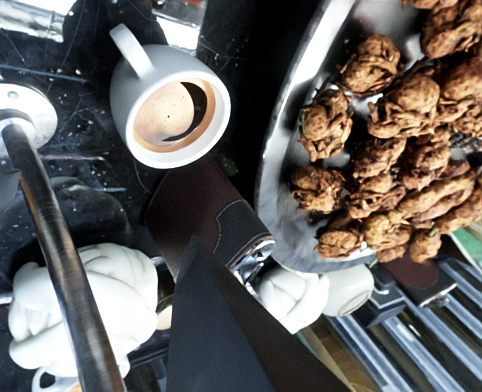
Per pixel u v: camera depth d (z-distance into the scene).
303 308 0.537
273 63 0.308
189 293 0.103
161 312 0.374
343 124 0.264
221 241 0.274
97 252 0.310
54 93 0.238
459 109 0.314
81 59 0.232
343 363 0.675
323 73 0.278
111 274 0.299
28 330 0.297
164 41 0.249
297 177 0.312
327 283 0.567
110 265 0.302
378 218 0.423
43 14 0.208
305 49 0.231
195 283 0.101
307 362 0.070
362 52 0.258
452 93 0.296
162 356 0.614
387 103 0.272
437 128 0.381
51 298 0.279
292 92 0.251
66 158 0.272
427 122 0.269
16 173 0.110
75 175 0.286
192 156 0.250
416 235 0.473
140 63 0.196
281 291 0.546
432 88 0.264
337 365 0.667
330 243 0.419
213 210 0.286
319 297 0.558
